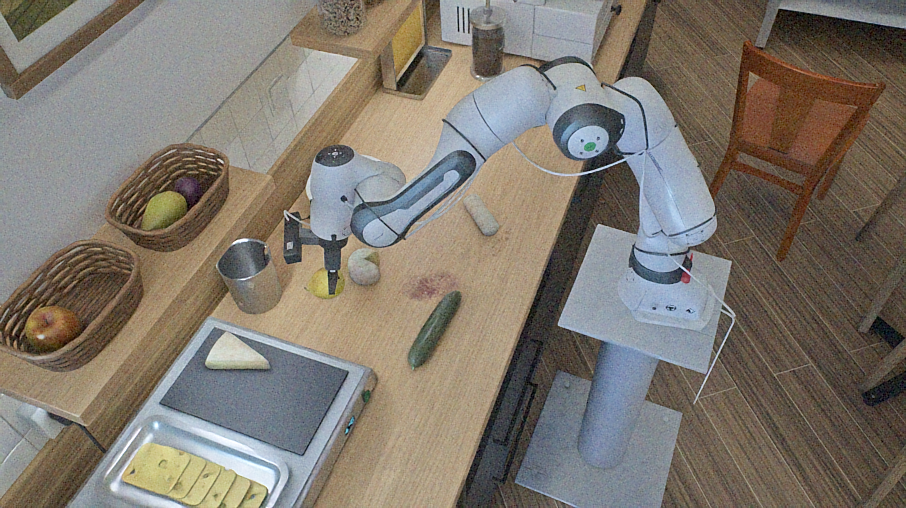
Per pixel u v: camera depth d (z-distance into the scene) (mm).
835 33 3852
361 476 1329
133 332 1077
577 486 2206
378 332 1545
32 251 1104
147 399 1370
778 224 2935
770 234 2899
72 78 1092
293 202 1813
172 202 1176
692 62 3713
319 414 1324
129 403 1395
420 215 1212
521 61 2214
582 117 1114
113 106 1184
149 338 1086
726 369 2484
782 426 2337
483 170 1884
